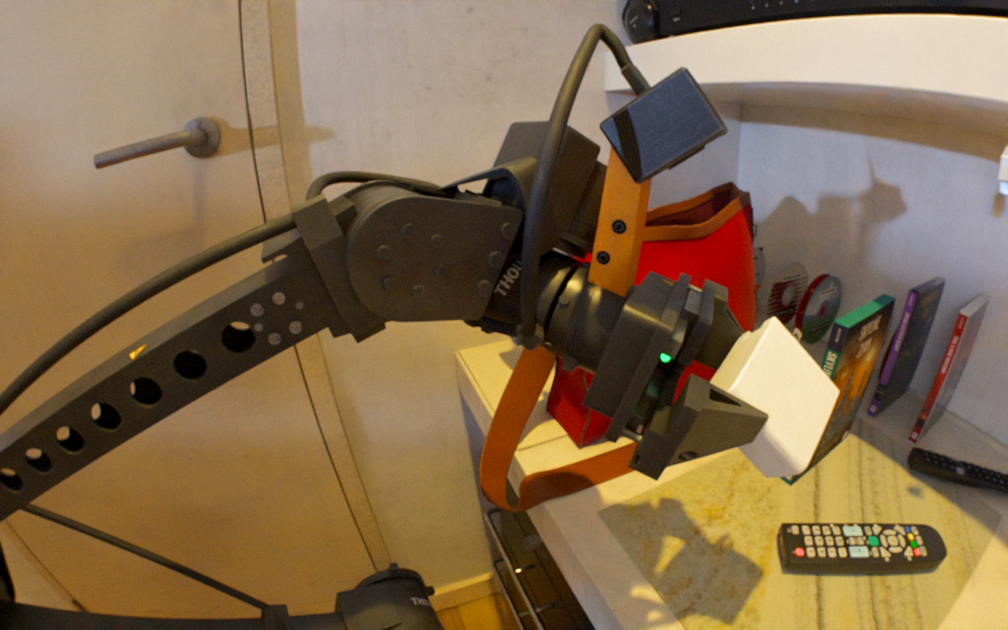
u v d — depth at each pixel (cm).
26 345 40.6
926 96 24.0
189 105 41.6
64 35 30.0
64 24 29.4
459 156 59.2
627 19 55.3
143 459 54.6
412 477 77.9
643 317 19.7
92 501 52.4
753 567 31.7
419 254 18.7
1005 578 21.6
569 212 22.3
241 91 43.7
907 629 21.9
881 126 49.2
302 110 48.8
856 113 52.6
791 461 19.0
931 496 33.5
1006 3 13.7
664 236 43.8
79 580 55.1
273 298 17.4
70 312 42.9
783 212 71.7
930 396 38.9
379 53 49.6
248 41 41.4
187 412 55.5
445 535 87.4
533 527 60.1
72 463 14.1
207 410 56.8
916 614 22.8
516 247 24.7
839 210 60.5
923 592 24.3
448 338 69.7
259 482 64.6
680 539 35.7
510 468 51.3
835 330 32.7
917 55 21.7
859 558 27.8
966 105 22.1
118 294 45.6
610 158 19.9
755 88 43.0
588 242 23.4
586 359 23.3
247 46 41.6
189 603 67.9
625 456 46.9
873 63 25.5
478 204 19.2
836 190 60.1
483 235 19.9
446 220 18.8
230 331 19.5
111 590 59.1
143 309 47.9
